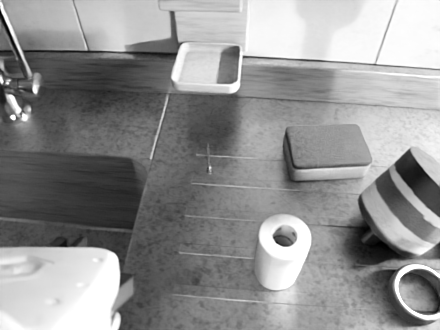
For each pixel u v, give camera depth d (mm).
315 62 489
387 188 338
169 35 479
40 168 502
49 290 157
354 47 469
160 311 342
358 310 341
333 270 367
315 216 406
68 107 523
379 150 469
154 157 462
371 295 350
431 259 371
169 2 340
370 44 463
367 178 440
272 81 506
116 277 206
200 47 472
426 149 470
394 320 334
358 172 428
